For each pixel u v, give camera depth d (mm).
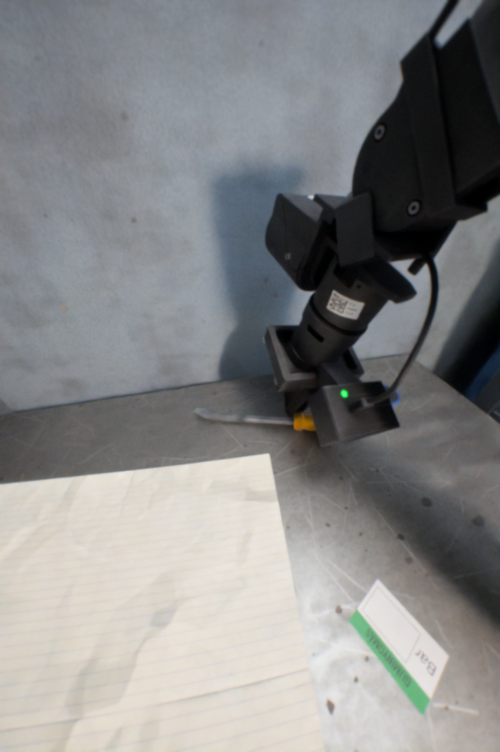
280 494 231
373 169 117
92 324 292
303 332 211
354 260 134
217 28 168
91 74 166
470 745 107
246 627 150
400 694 124
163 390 390
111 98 177
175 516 210
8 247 219
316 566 181
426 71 81
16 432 283
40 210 209
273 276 318
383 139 107
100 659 134
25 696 118
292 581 172
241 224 268
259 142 223
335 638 146
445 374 599
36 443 271
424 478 244
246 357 393
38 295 254
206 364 381
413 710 119
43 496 219
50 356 301
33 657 132
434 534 198
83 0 142
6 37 142
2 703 115
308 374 220
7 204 199
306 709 120
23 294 248
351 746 109
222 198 246
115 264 258
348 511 217
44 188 201
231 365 395
